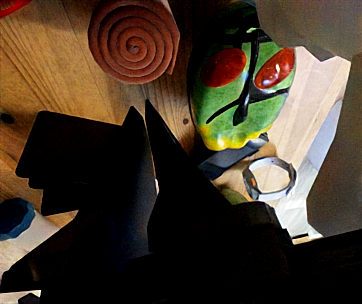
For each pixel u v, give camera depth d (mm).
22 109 240
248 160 381
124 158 96
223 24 157
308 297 61
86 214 84
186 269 54
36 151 209
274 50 156
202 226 51
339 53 64
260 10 83
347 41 56
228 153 296
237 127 220
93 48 134
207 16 201
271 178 440
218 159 306
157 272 67
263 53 155
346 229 80
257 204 50
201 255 54
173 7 192
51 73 216
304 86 280
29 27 185
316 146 1752
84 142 238
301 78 270
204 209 52
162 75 237
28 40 192
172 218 54
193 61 179
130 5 122
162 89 250
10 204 350
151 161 119
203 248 54
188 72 190
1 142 267
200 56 170
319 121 336
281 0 65
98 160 230
